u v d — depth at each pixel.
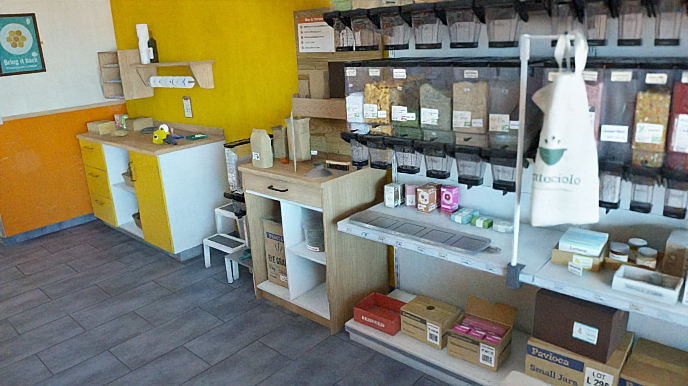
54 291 3.425
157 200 3.676
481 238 2.168
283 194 2.736
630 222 2.017
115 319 3.031
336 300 2.738
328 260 2.630
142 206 3.884
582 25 1.947
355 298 2.869
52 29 4.322
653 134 1.517
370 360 2.530
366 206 2.806
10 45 4.083
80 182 4.738
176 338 2.805
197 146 3.746
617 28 1.866
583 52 1.430
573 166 1.458
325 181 2.513
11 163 4.250
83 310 3.152
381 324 2.552
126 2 4.446
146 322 2.984
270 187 2.744
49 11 4.276
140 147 3.665
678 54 1.752
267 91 3.440
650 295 1.609
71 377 2.487
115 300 3.266
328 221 2.580
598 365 1.851
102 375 2.498
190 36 3.895
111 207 4.334
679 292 1.602
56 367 2.572
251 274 3.552
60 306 3.214
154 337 2.823
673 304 1.564
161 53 4.253
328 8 2.851
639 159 1.597
